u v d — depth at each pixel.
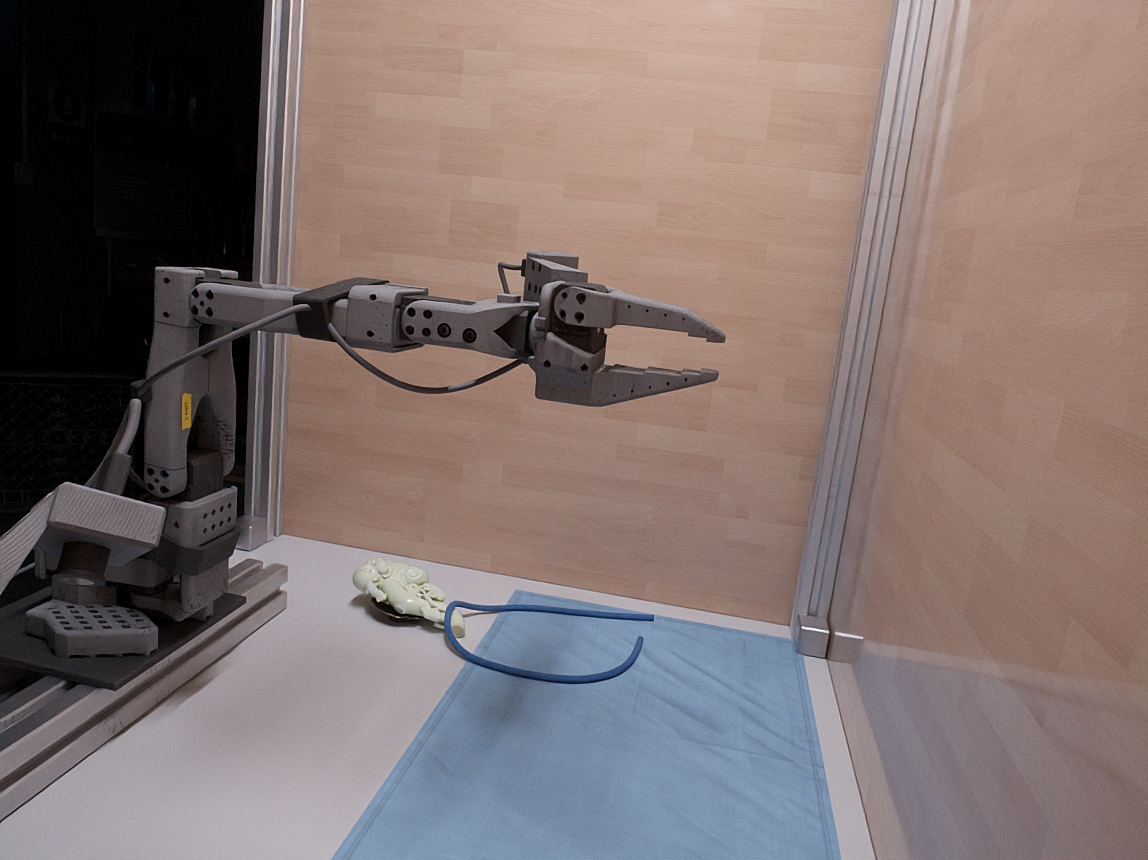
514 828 0.453
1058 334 0.317
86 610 0.518
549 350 0.427
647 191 0.729
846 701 0.604
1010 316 0.374
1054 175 0.343
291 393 0.828
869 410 0.678
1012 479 0.344
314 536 0.849
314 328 0.446
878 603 0.550
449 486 0.811
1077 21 0.338
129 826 0.421
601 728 0.562
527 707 0.578
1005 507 0.347
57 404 3.067
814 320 0.719
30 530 0.257
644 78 0.713
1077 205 0.315
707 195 0.719
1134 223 0.267
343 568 0.786
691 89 0.708
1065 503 0.290
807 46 0.684
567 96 0.728
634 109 0.719
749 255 0.721
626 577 0.791
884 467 0.592
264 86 0.750
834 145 0.693
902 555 0.506
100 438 2.910
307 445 0.834
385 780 0.481
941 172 0.543
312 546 0.831
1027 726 0.294
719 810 0.488
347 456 0.827
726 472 0.756
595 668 0.645
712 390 0.746
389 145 0.767
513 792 0.484
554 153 0.739
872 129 0.683
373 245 0.786
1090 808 0.242
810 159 0.698
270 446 0.809
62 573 0.267
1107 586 0.252
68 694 0.464
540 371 0.434
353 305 0.444
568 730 0.555
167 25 3.751
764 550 0.761
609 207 0.737
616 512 0.783
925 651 0.430
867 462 0.656
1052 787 0.268
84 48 3.295
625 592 0.794
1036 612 0.301
